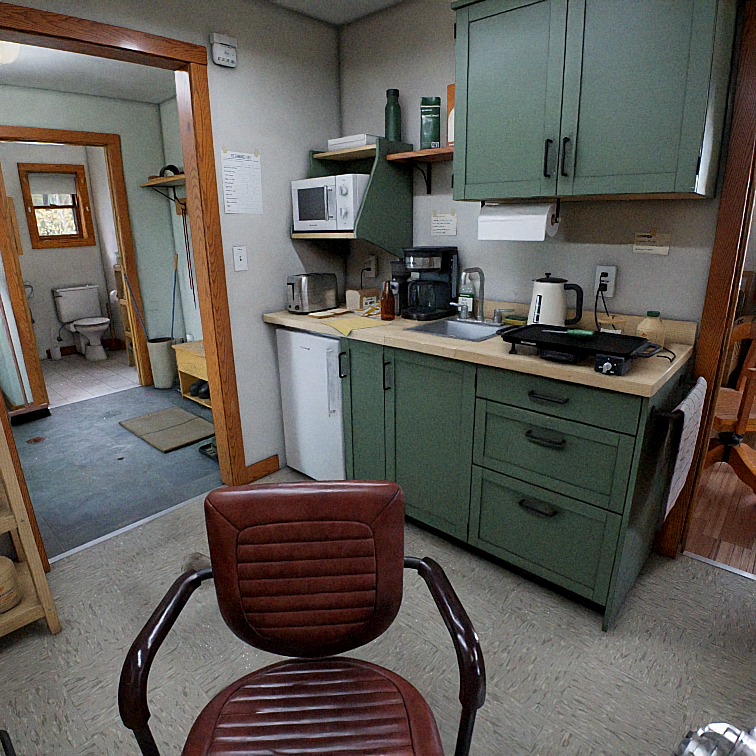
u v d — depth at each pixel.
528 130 1.617
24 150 4.798
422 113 2.115
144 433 3.266
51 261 5.200
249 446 2.616
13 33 1.539
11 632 1.629
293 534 0.913
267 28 2.208
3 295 3.394
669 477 1.918
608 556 1.548
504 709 1.360
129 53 1.814
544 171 1.572
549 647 1.567
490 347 1.752
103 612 1.735
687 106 1.293
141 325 4.181
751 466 2.335
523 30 1.543
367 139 2.288
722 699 1.346
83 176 5.246
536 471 1.666
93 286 5.386
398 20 2.254
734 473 2.626
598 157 1.490
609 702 1.364
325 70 2.498
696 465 1.828
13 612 1.541
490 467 1.788
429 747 0.824
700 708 1.324
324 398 2.377
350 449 2.317
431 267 2.192
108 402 3.931
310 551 0.922
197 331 4.351
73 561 2.012
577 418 1.515
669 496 1.457
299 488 0.919
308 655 0.977
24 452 3.037
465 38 1.677
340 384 2.279
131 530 2.231
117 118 3.716
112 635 1.632
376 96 2.447
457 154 1.812
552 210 1.718
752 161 1.590
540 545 1.724
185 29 1.939
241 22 2.109
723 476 2.599
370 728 0.856
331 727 0.859
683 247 1.701
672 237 1.718
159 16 1.854
